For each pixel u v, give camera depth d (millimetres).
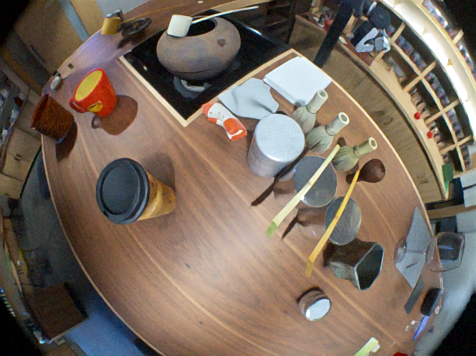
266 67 409
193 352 233
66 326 441
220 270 293
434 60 324
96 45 455
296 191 221
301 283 289
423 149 742
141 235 300
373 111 1033
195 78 445
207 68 403
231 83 386
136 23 375
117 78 392
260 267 297
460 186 662
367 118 393
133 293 265
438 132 660
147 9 523
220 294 280
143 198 169
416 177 931
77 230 286
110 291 258
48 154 326
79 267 1014
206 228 311
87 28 956
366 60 807
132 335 887
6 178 625
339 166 327
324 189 221
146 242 297
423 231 312
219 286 285
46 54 653
